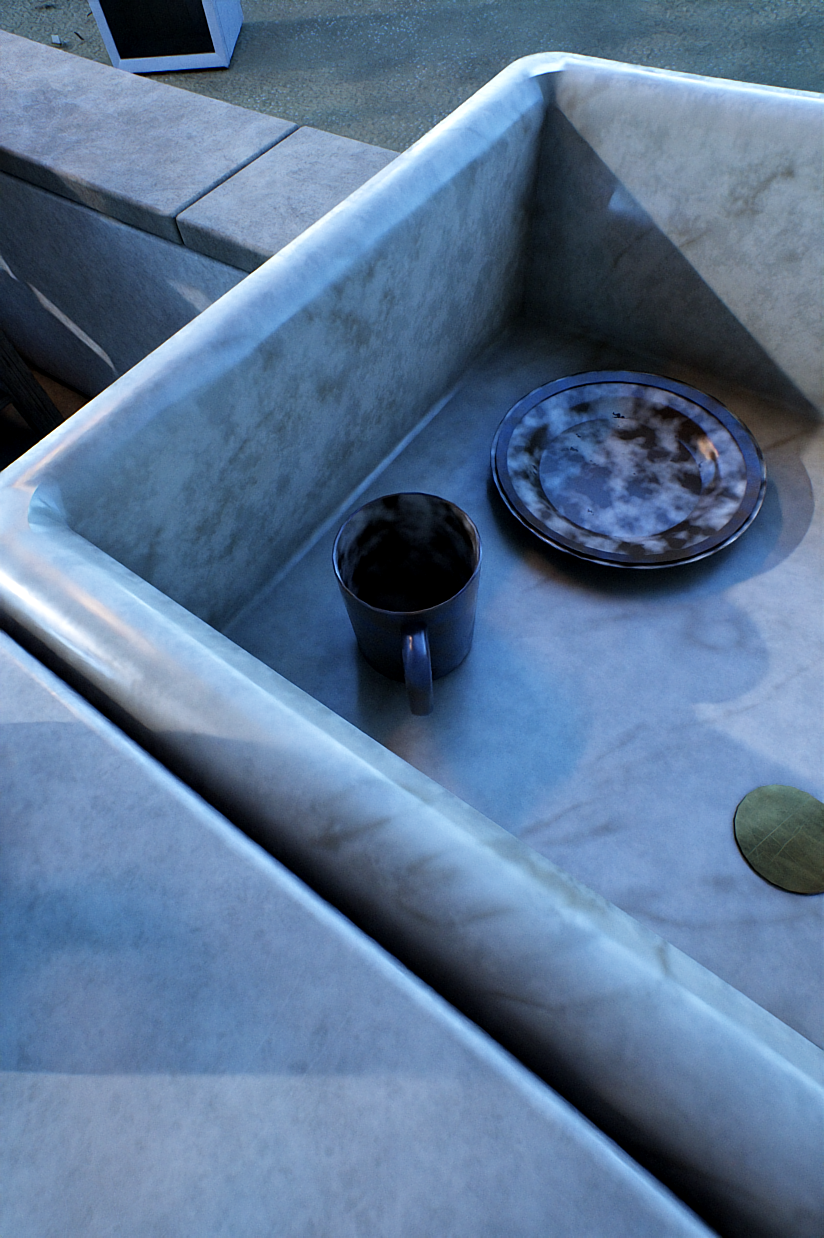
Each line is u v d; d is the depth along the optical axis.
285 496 0.400
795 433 0.461
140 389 0.294
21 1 3.072
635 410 0.473
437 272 0.414
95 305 1.217
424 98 2.314
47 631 0.238
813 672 0.370
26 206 1.093
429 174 0.375
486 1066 0.157
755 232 0.404
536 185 0.463
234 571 0.395
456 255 0.422
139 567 0.325
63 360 1.554
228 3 2.573
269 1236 0.145
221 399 0.314
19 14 2.998
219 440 0.327
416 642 0.309
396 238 0.363
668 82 0.393
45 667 0.230
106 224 0.981
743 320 0.448
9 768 0.207
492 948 0.169
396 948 0.183
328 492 0.440
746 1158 0.145
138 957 0.175
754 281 0.425
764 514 0.428
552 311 0.536
